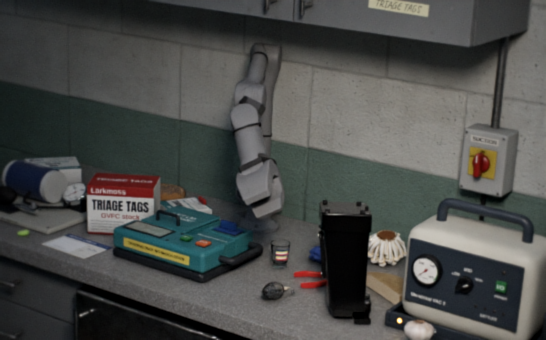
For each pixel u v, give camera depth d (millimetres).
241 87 2500
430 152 2652
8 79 3443
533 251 2112
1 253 2670
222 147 3016
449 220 2245
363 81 2711
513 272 2090
